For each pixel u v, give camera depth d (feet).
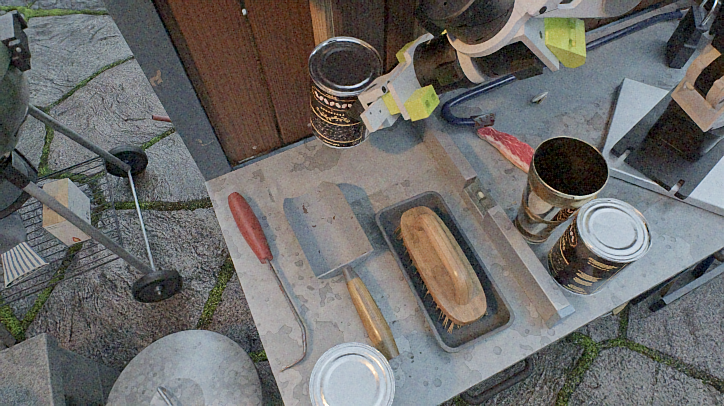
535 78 2.725
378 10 2.067
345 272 1.986
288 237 2.217
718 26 1.782
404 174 2.390
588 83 2.693
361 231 2.060
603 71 2.742
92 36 7.104
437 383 1.853
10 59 2.941
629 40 2.879
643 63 2.769
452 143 2.289
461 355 1.907
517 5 1.172
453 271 1.792
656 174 2.237
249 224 2.150
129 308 4.792
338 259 2.131
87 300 4.846
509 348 1.916
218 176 2.416
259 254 2.093
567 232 1.893
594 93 2.651
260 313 2.025
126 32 1.600
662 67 2.748
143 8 1.561
